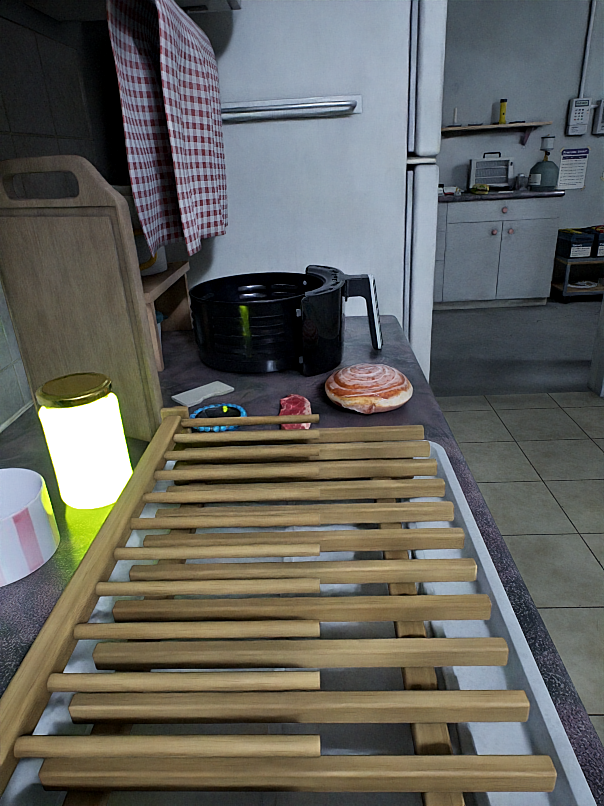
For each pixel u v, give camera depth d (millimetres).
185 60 689
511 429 2562
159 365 911
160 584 344
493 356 3457
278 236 1170
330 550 409
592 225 4604
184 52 682
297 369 891
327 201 1137
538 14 4014
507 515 1971
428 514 434
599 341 2817
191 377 884
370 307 917
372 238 1165
